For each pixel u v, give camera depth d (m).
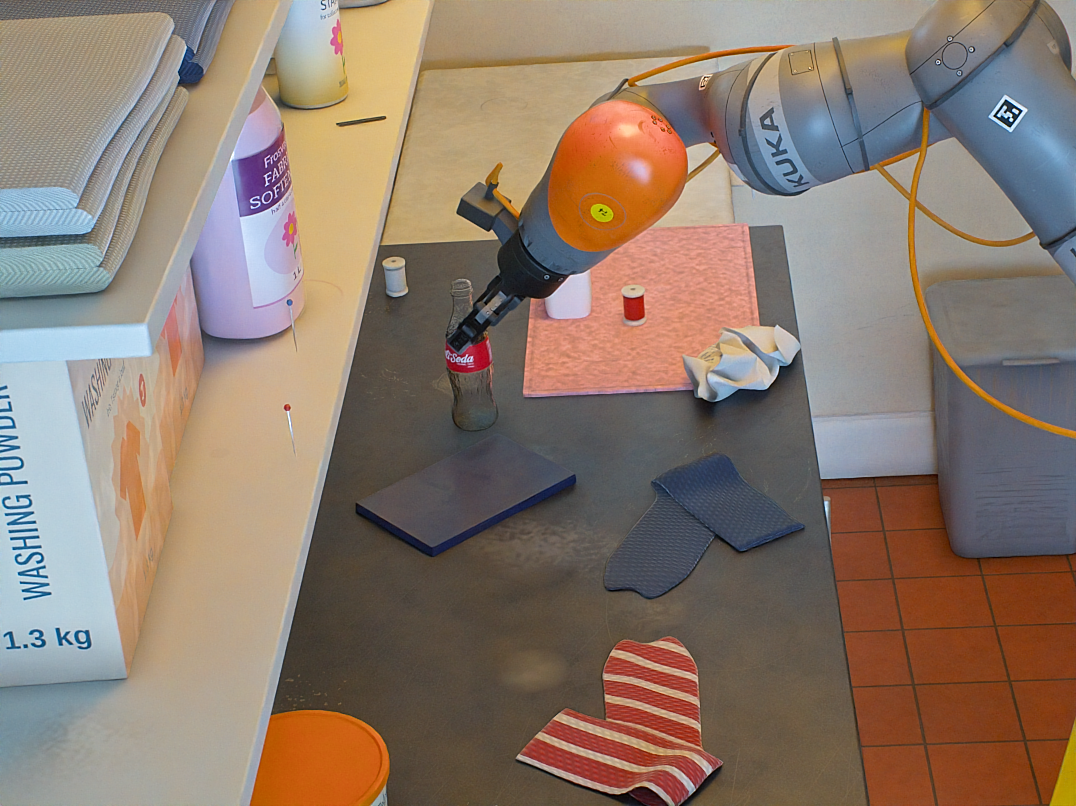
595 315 2.687
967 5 1.967
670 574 2.182
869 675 3.521
